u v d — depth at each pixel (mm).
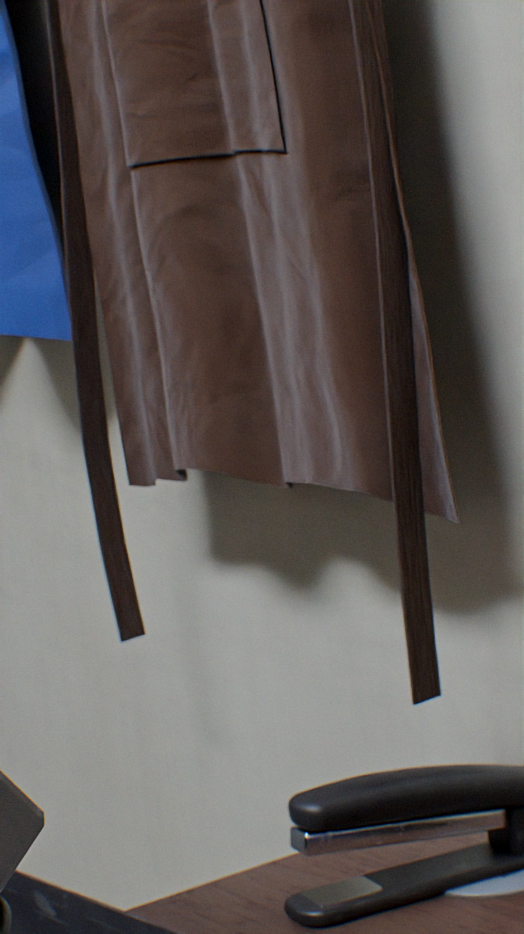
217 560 1370
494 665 1153
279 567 1311
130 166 1236
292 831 998
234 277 1208
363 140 1091
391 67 1135
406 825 1006
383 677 1241
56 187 1458
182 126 1199
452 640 1180
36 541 1577
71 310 1320
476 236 1102
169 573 1424
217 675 1396
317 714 1305
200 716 1423
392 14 1126
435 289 1137
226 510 1351
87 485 1497
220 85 1190
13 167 1380
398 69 1130
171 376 1234
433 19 1100
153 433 1299
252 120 1149
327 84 1089
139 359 1301
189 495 1385
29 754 1651
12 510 1601
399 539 1083
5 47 1368
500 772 1025
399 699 1231
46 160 1463
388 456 1103
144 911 1038
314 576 1281
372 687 1252
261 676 1351
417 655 1099
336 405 1110
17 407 1564
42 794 1645
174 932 813
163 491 1411
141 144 1211
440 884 1005
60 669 1582
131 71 1206
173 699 1450
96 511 1332
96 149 1300
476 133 1088
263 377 1215
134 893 1547
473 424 1131
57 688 1591
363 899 992
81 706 1564
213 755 1418
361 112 1090
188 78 1194
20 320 1396
